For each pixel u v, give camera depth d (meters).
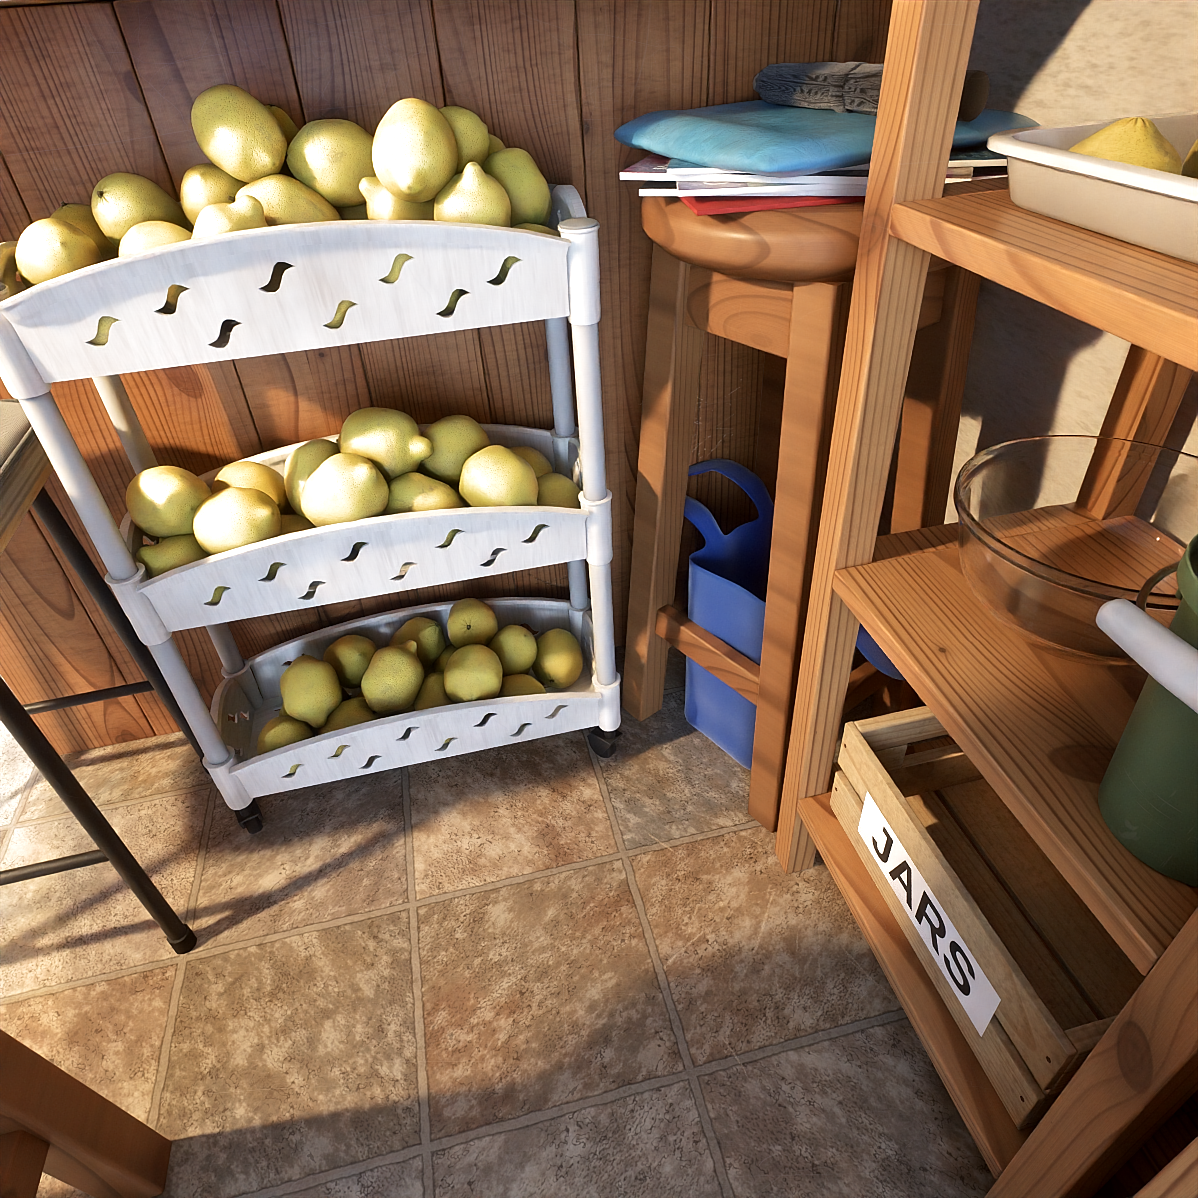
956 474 0.994
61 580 0.994
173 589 0.776
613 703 1.008
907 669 0.582
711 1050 0.789
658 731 1.127
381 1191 0.710
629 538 1.156
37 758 0.714
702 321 0.777
